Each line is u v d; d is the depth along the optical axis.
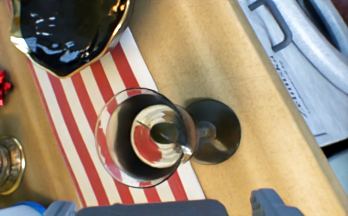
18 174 0.619
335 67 0.651
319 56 0.633
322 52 0.633
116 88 0.506
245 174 0.411
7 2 0.633
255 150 0.405
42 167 0.594
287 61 0.561
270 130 0.396
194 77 0.444
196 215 0.079
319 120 0.509
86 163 0.538
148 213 0.081
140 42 0.487
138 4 0.488
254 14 0.538
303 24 0.621
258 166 0.403
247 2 0.543
